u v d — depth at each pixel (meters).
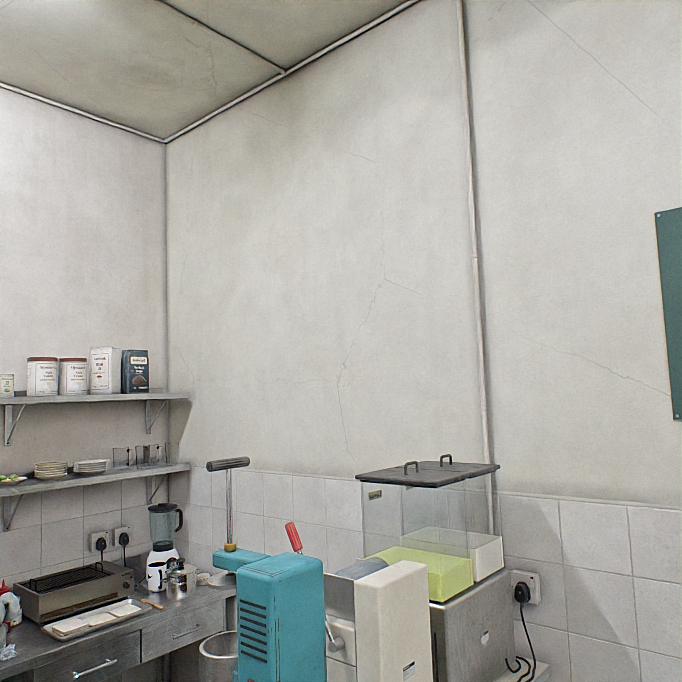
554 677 1.784
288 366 2.637
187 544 3.071
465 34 2.109
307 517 2.505
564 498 1.796
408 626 1.366
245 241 2.883
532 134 1.921
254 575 1.110
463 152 2.090
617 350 1.715
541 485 1.845
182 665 3.049
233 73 2.724
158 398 2.935
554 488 1.818
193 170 3.212
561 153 1.854
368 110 2.396
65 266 2.896
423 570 1.434
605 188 1.760
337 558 2.382
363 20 2.373
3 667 2.000
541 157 1.897
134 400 3.115
